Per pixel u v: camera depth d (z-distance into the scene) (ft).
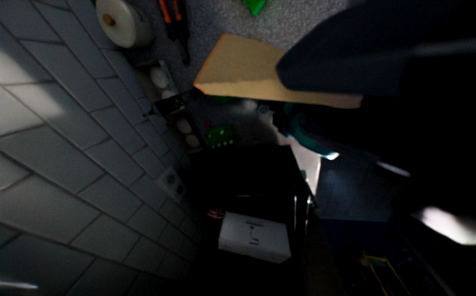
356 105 0.213
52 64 0.878
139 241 1.267
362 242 8.476
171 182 1.668
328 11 0.918
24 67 0.772
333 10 0.911
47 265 0.761
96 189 1.013
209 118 1.659
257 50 0.341
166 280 1.500
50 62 0.871
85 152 0.981
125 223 1.178
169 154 1.784
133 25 1.004
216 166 1.640
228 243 1.188
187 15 1.077
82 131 0.978
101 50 1.167
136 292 1.187
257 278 1.800
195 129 1.781
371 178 5.108
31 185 0.745
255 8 0.902
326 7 0.908
